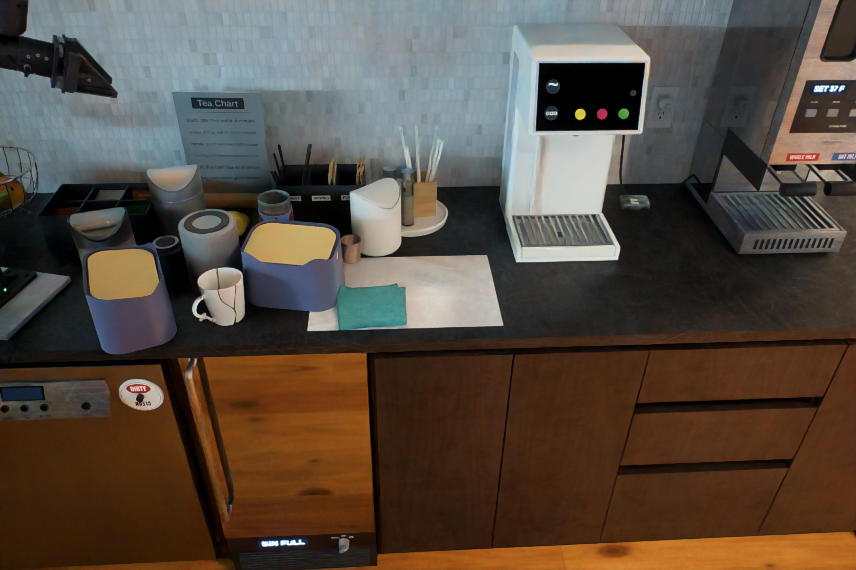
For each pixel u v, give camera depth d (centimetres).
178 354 141.3
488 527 185.9
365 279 160.0
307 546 186.7
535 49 146.9
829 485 184.6
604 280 161.7
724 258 170.2
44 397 146.0
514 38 161.5
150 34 168.5
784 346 153.8
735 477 180.0
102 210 152.8
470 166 194.7
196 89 177.0
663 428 167.1
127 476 164.9
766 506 188.4
